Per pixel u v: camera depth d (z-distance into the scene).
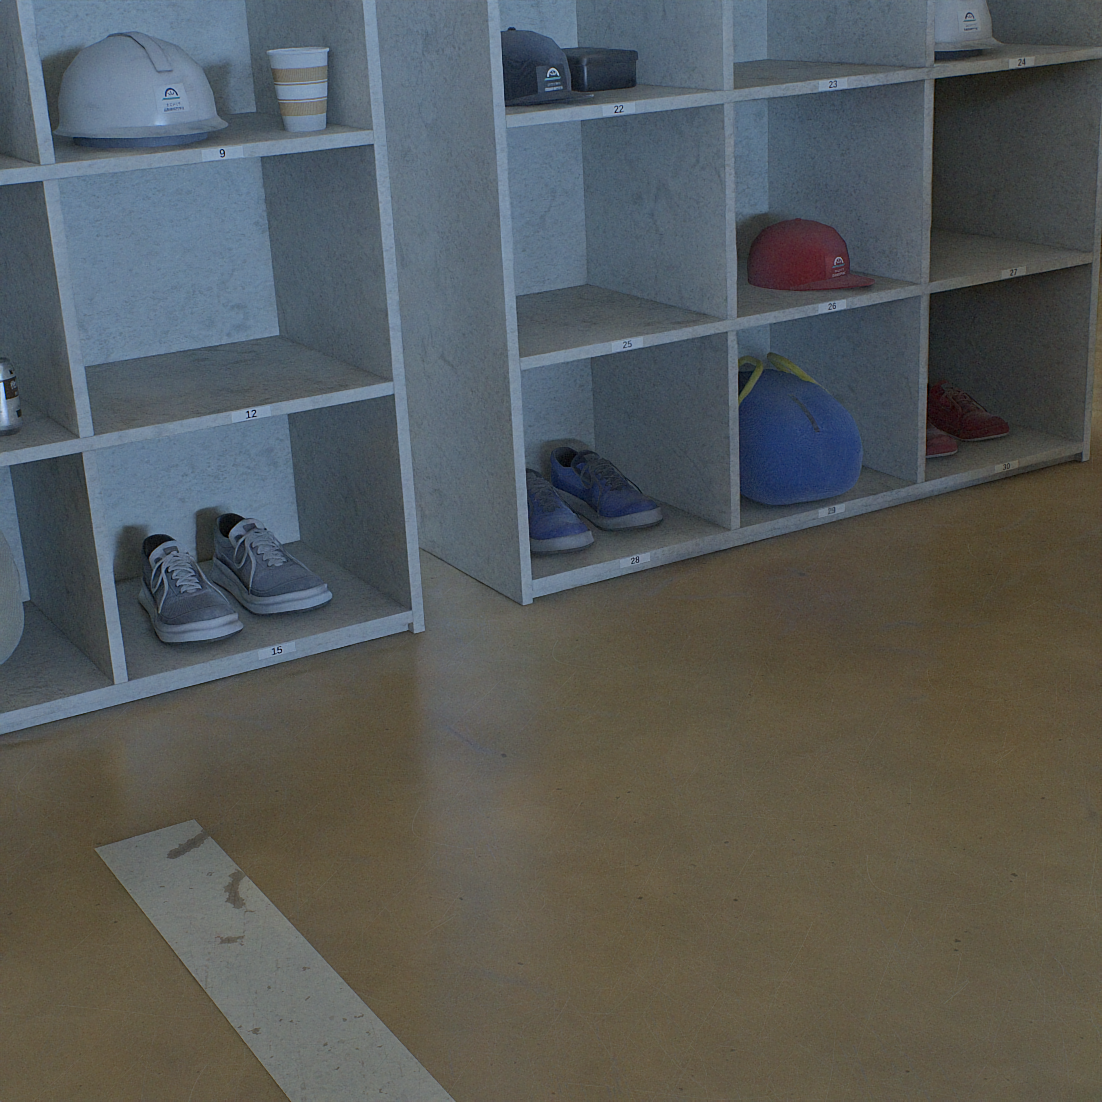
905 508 3.351
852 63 3.266
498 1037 1.825
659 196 3.131
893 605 2.891
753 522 3.190
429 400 3.112
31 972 1.988
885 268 3.304
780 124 3.478
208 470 3.104
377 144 2.628
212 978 1.953
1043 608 2.847
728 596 2.967
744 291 3.252
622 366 3.352
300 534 3.221
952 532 3.210
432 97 2.868
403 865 2.169
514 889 2.102
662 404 3.261
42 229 2.453
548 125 3.267
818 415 3.217
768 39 3.456
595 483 3.224
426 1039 1.828
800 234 3.229
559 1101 1.722
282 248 3.011
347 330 2.851
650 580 3.057
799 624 2.835
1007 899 2.027
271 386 2.749
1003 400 3.716
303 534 3.209
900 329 3.304
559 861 2.159
